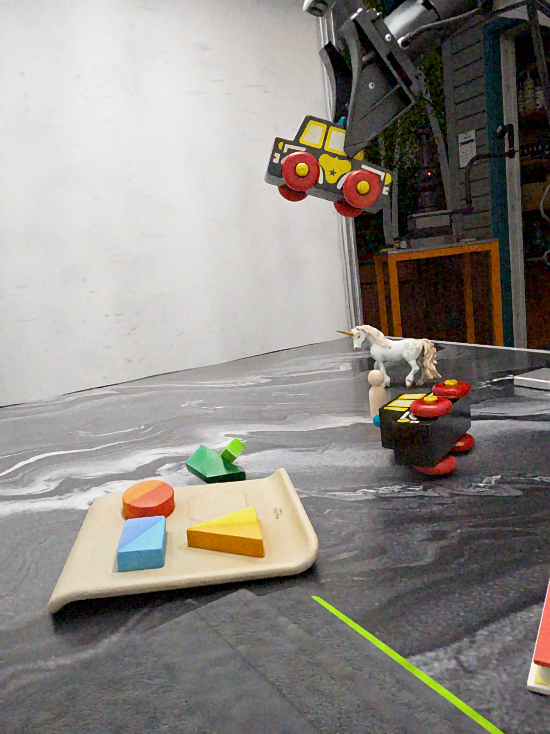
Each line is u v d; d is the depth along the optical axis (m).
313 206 1.415
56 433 0.875
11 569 0.464
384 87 0.576
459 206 3.951
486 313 3.825
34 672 0.336
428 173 3.077
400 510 0.484
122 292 1.217
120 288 1.214
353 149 0.584
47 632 0.374
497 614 0.338
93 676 0.285
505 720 0.264
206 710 0.254
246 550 0.415
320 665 0.274
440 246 2.908
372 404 0.748
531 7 0.613
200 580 0.392
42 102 1.116
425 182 3.082
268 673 0.273
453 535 0.433
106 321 1.210
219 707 0.255
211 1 1.242
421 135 3.124
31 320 1.131
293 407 0.859
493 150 3.603
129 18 1.170
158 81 1.212
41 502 0.601
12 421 0.992
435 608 0.350
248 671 0.276
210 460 0.597
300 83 1.370
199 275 1.286
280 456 0.653
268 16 1.314
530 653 0.303
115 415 0.945
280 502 0.502
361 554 0.422
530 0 0.608
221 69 1.267
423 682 0.263
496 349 1.103
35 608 0.403
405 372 1.001
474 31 3.596
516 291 3.790
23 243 1.112
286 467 0.616
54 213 1.147
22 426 0.947
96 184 1.171
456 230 4.011
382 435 0.585
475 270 3.757
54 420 0.962
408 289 3.668
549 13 0.617
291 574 0.401
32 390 1.145
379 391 0.742
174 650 0.297
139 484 0.526
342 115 0.626
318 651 0.283
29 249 1.120
